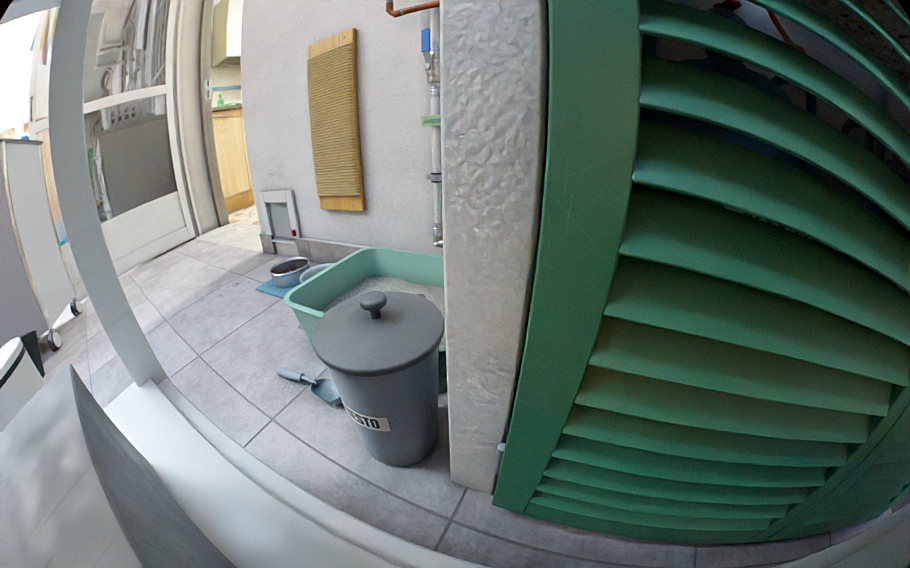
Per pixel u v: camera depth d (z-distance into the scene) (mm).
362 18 522
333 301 666
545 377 177
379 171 728
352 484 341
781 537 140
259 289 816
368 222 821
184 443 149
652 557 221
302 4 535
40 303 350
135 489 60
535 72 119
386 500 325
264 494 133
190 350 553
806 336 92
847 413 83
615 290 141
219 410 419
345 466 365
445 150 158
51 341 397
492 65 124
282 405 451
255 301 761
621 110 96
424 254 713
